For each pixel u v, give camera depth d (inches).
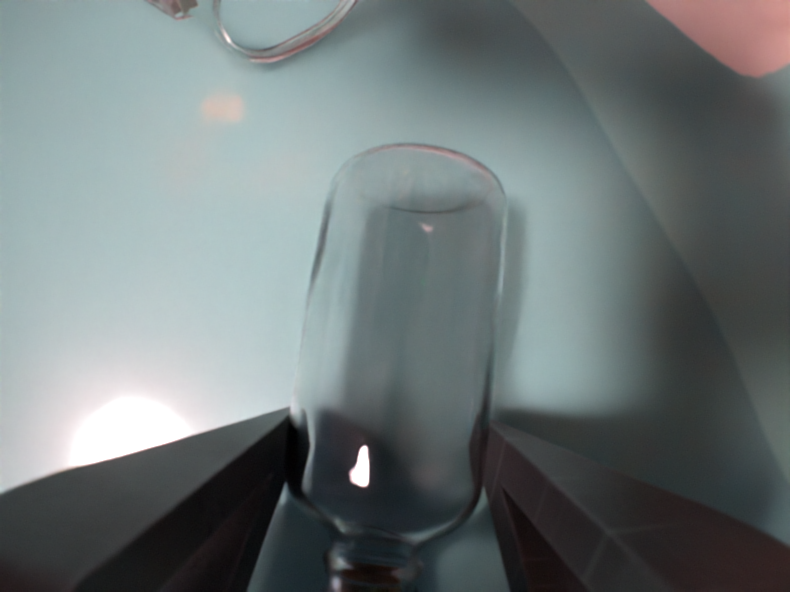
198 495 2.20
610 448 4.69
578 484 2.55
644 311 5.02
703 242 5.30
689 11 6.22
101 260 4.49
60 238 4.48
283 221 4.78
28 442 4.04
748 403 4.97
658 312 5.04
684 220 5.33
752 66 6.17
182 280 4.55
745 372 5.04
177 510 1.97
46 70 4.84
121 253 4.53
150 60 5.00
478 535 4.39
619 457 4.68
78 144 4.70
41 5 5.02
